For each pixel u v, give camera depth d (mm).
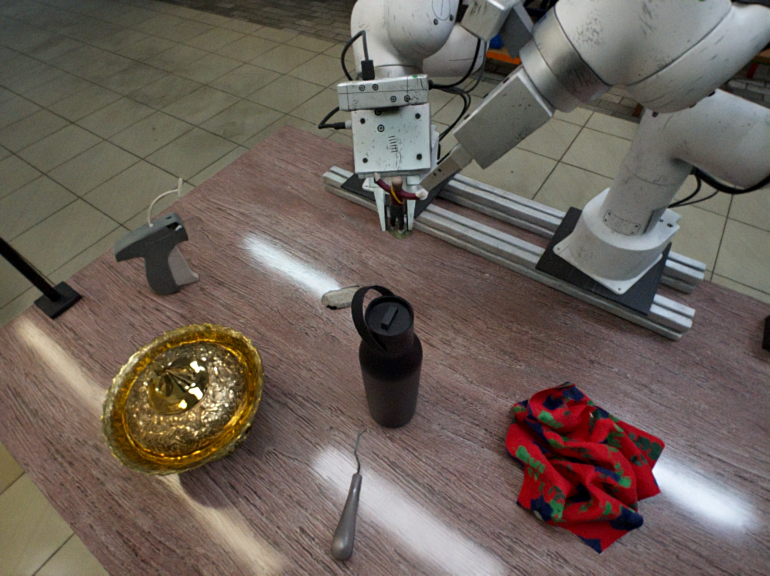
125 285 748
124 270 771
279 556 478
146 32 3569
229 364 511
